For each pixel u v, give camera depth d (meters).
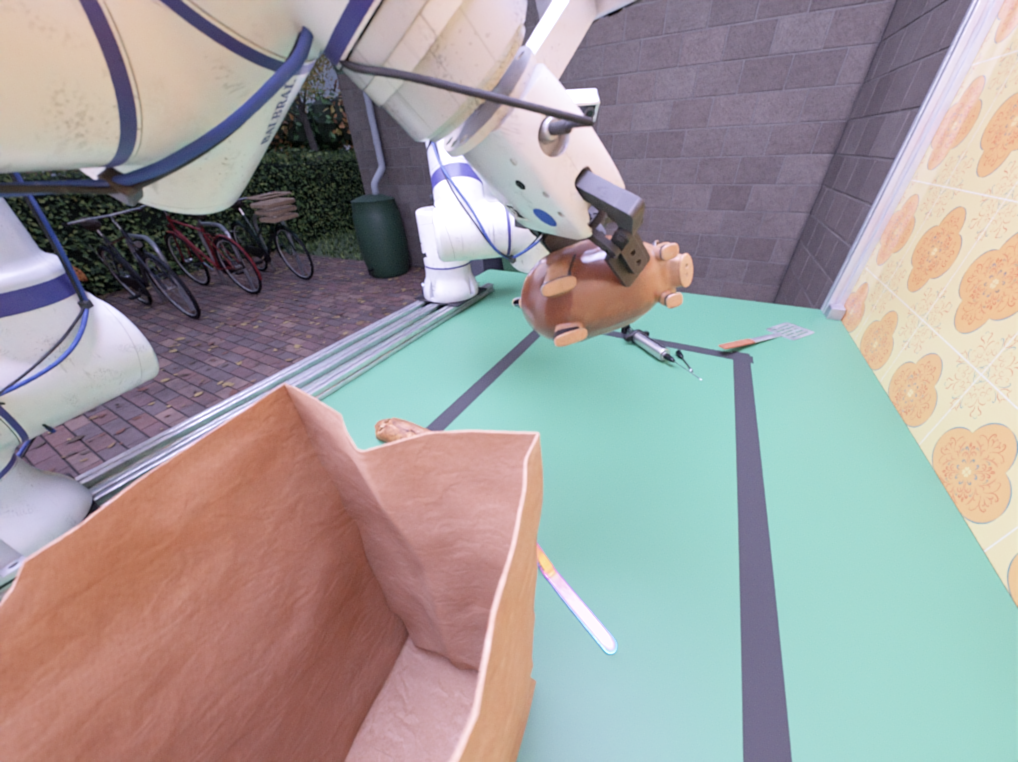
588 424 0.674
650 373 0.816
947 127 0.738
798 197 2.648
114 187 0.175
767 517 0.491
